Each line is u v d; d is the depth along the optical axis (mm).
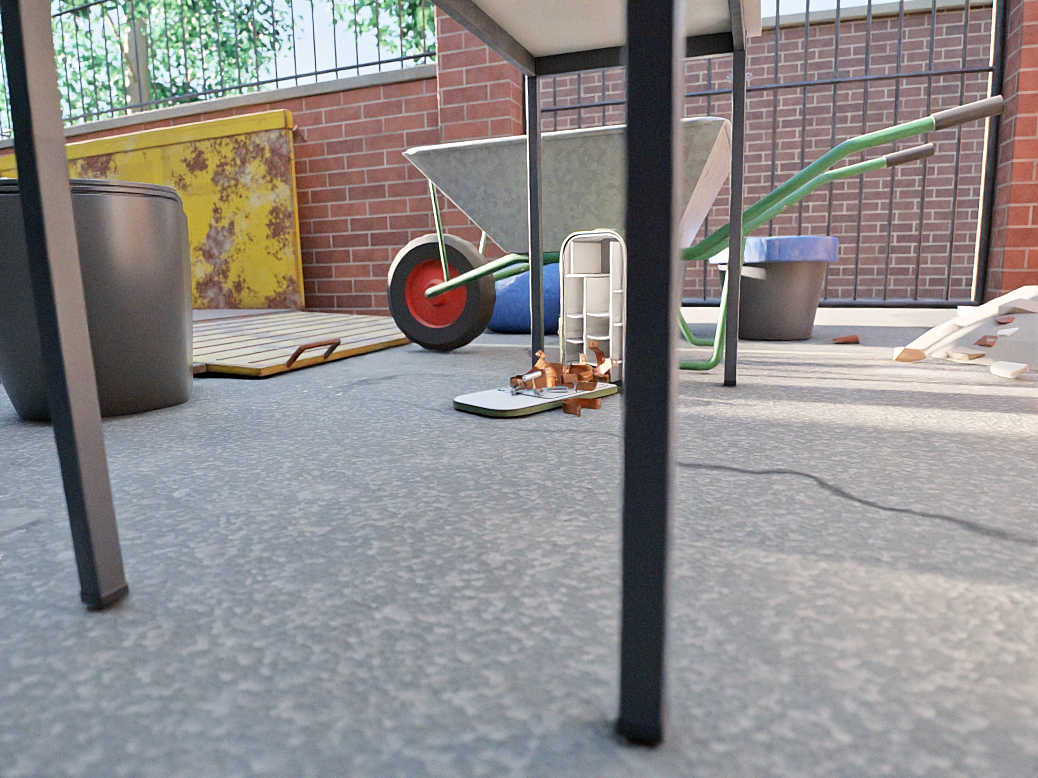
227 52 10739
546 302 2472
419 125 2940
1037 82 2071
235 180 3157
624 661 346
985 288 2379
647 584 333
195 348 1889
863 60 4267
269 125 3025
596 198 1573
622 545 334
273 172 3069
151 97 10283
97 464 494
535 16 1168
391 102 2968
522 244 1708
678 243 310
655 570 330
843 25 4269
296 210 3102
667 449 317
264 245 3165
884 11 4128
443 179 1700
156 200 1132
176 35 10808
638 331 311
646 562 331
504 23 1199
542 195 1620
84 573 501
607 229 1429
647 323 309
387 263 3129
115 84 9580
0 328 1068
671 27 281
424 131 2937
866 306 2523
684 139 1431
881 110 4285
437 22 2770
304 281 3320
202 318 2672
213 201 3229
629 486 327
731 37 1257
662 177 294
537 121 1423
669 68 284
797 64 4413
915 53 4152
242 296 3271
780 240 2035
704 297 2745
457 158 1656
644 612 337
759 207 1436
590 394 1268
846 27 4265
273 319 2772
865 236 4461
